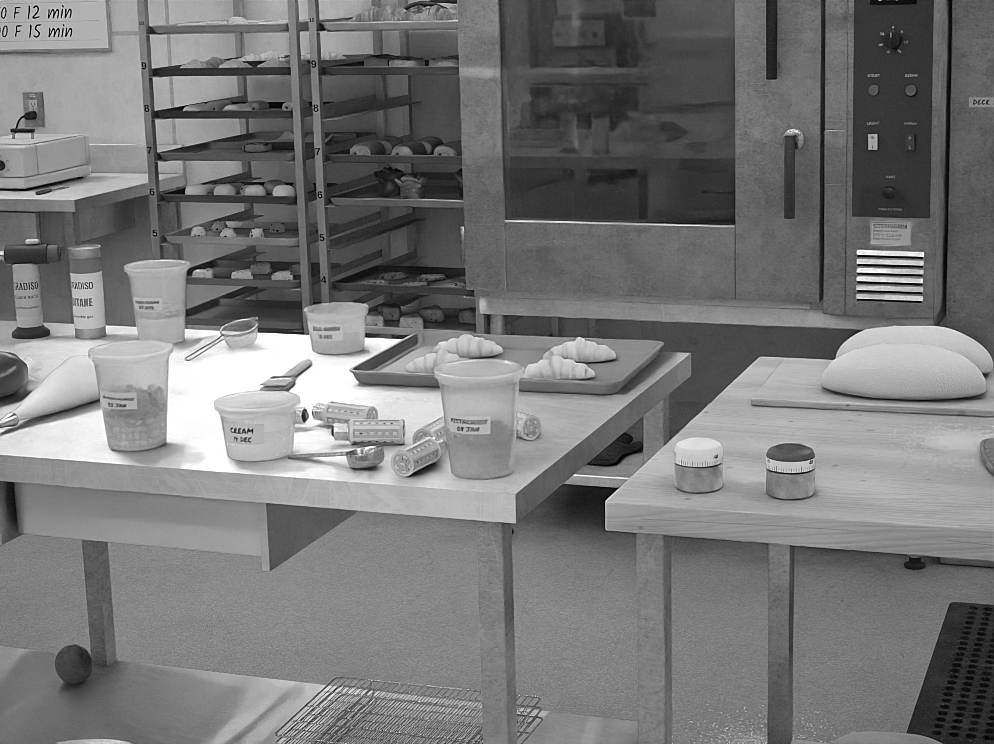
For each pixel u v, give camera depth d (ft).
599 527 17.391
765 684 13.555
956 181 15.338
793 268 15.457
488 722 8.364
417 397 9.773
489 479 8.202
